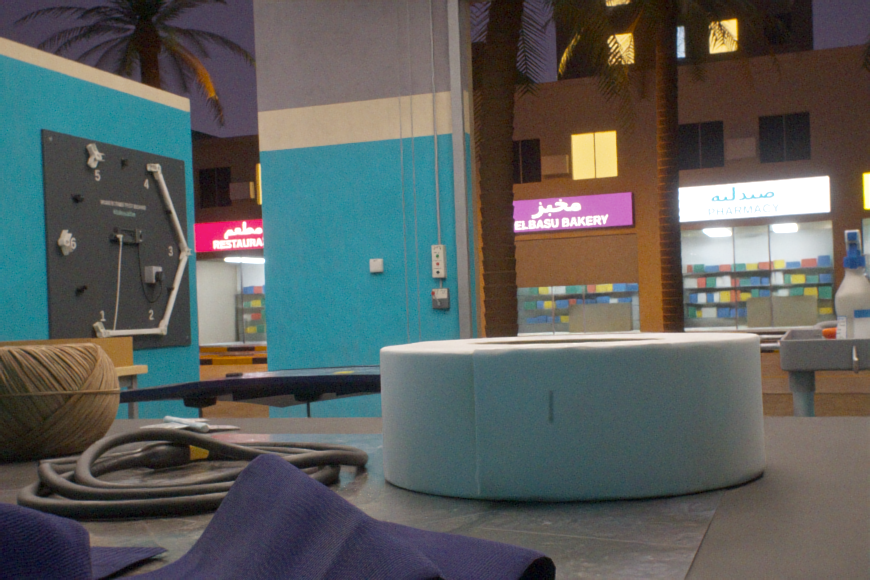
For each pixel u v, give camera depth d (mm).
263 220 7318
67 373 555
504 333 12990
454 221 6857
